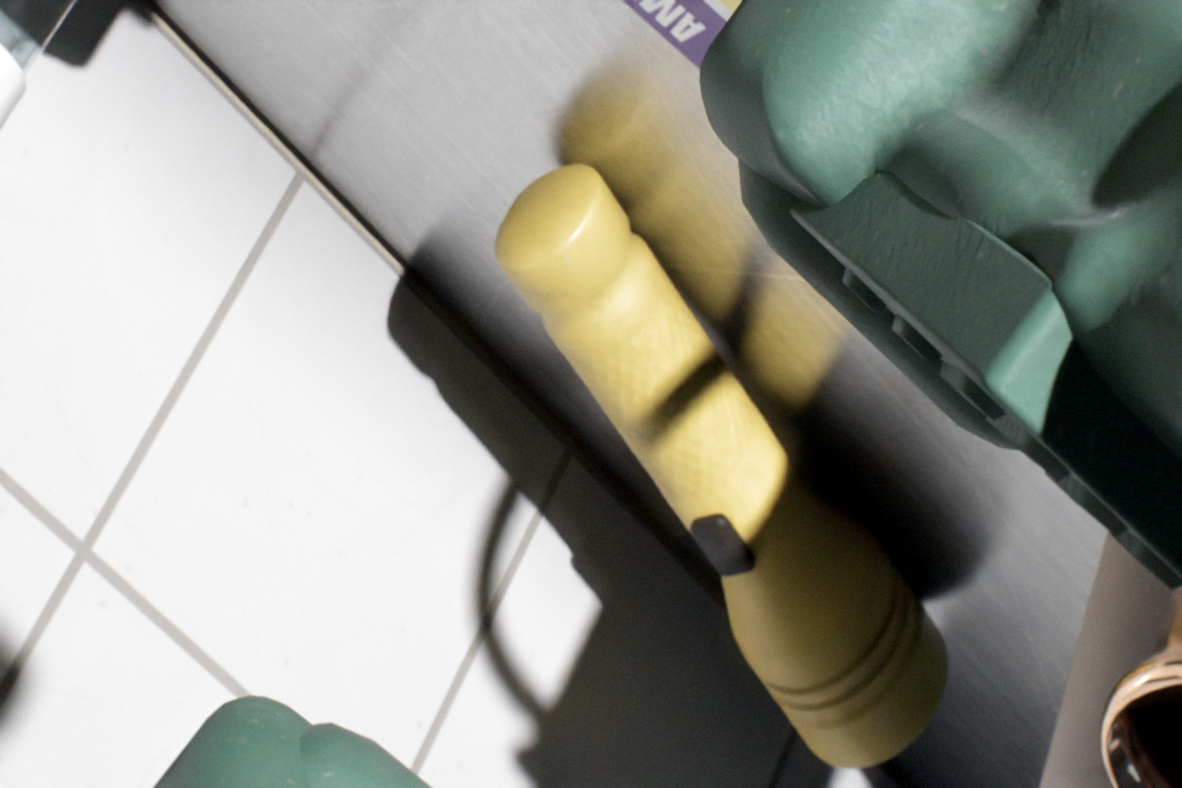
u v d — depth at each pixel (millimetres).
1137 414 103
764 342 528
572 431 622
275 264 579
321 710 569
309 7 527
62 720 530
